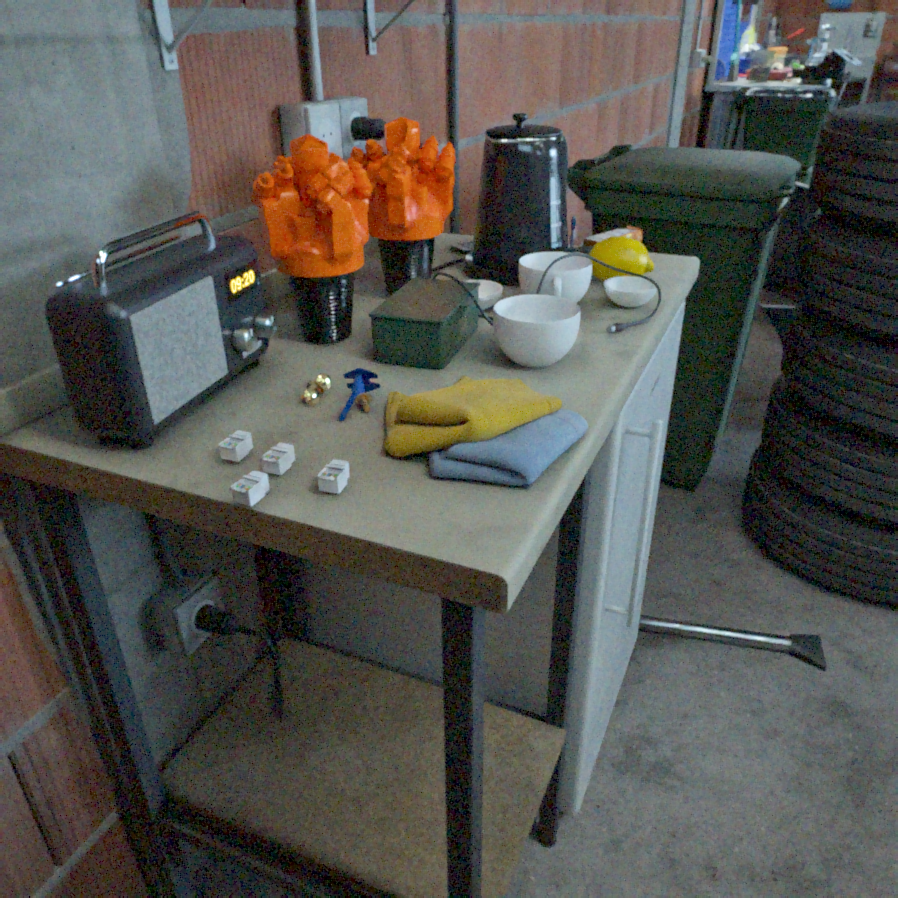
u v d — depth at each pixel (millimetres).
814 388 1763
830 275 1657
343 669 1280
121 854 1131
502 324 882
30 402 794
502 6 1798
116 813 1102
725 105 4907
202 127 1001
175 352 744
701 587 1923
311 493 674
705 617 1826
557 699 1146
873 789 1414
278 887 1265
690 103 4578
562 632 1081
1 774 906
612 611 1135
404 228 1054
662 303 1117
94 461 728
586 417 798
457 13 1546
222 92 1023
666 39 3582
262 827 1029
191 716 1187
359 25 1280
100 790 1064
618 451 975
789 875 1274
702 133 5280
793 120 4226
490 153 1144
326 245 904
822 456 1785
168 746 1149
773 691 1623
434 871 973
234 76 1038
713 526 2154
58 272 820
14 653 888
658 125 3808
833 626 1794
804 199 3732
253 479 658
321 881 982
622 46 2871
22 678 905
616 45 2789
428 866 979
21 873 964
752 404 2834
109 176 856
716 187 1830
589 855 1308
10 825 933
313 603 1351
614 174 1947
